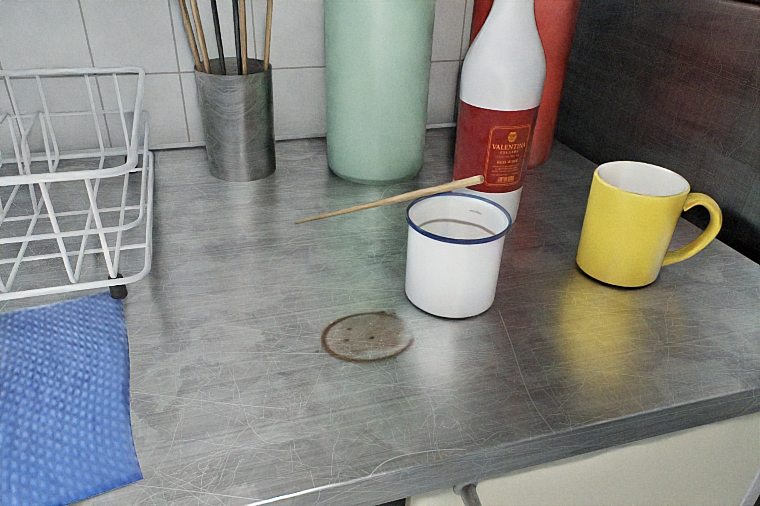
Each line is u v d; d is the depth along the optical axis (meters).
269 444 0.382
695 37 0.679
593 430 0.408
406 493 0.382
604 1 0.813
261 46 0.785
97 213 0.458
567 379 0.442
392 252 0.593
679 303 0.531
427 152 0.832
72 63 0.731
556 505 0.522
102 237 0.470
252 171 0.726
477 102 0.570
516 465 0.403
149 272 0.550
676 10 0.700
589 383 0.439
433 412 0.409
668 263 0.556
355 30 0.641
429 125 0.915
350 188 0.722
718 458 0.564
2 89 0.724
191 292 0.524
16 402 0.407
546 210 0.684
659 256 0.534
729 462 0.574
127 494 0.348
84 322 0.482
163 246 0.591
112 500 0.345
